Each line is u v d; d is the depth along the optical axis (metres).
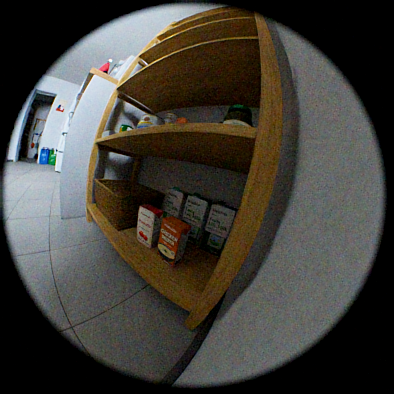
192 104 0.518
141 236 0.360
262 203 0.123
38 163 1.139
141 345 0.099
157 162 0.684
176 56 0.203
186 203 0.460
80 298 0.137
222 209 0.393
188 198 0.455
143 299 0.245
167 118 0.503
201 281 0.266
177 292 0.214
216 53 0.173
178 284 0.240
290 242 0.082
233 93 0.353
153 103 0.550
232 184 0.485
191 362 0.061
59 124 1.386
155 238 0.363
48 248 0.189
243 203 0.133
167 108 0.600
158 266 0.285
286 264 0.071
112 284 0.249
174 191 0.484
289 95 0.134
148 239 0.347
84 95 0.286
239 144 0.163
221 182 0.508
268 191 0.119
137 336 0.121
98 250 0.358
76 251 0.282
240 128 0.132
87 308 0.124
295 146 0.123
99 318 0.119
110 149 0.522
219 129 0.146
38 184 0.498
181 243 0.290
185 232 0.289
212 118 0.514
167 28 0.263
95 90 0.322
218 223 0.399
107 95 0.401
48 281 0.096
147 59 0.371
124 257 0.276
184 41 0.244
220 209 0.396
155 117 0.294
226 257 0.143
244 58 0.164
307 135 0.081
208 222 0.416
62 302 0.083
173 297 0.197
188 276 0.276
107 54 0.688
